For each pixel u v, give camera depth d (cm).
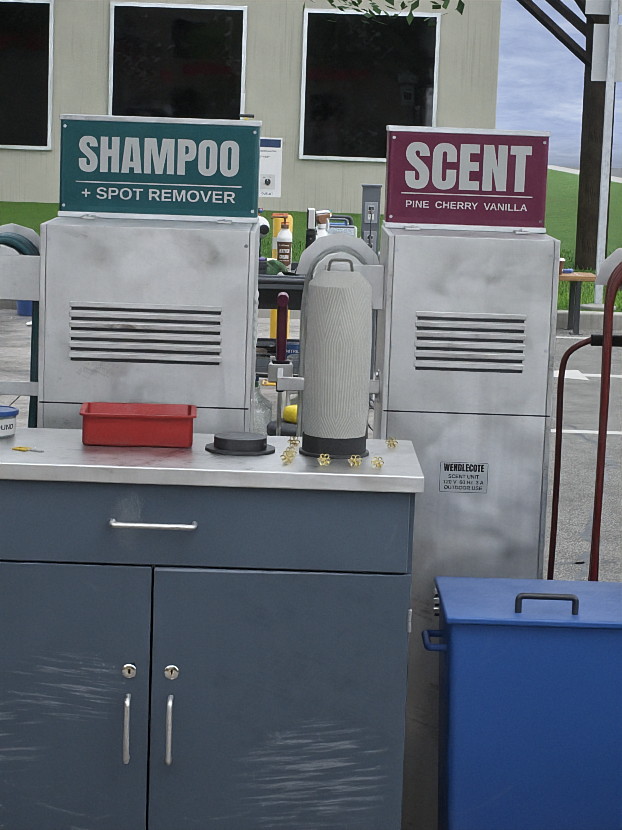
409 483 344.9
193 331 394.3
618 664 351.2
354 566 348.3
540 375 400.1
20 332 1421.5
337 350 356.8
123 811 354.4
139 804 354.2
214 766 353.3
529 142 416.3
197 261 392.4
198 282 393.0
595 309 1620.1
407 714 409.9
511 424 401.5
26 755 352.8
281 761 353.2
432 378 400.0
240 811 354.5
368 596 349.1
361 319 357.9
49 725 352.0
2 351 1306.4
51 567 348.0
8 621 349.3
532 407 401.0
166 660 350.5
